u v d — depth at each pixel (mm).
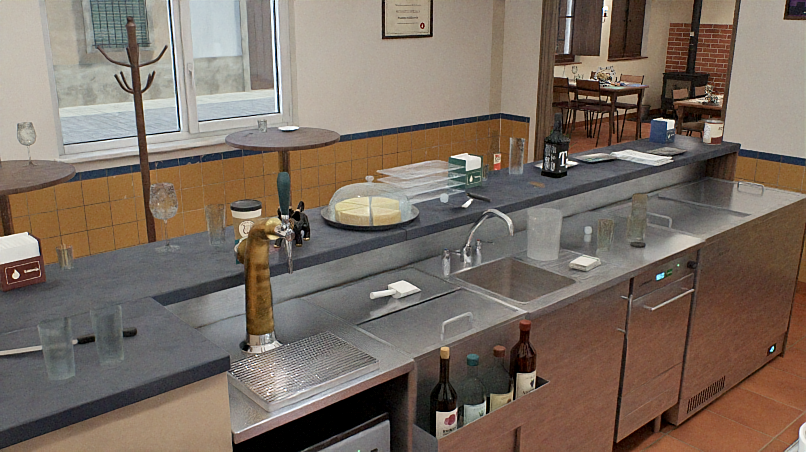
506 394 2128
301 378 1814
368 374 1885
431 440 1977
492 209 2556
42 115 3983
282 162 4203
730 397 3516
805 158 4580
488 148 6423
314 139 4090
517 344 2201
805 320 4368
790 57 4536
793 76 4545
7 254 1880
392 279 2530
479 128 6289
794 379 3683
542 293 2656
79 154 4184
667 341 2964
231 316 2226
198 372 1518
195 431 1570
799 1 4428
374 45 5356
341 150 5372
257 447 1875
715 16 11515
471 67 6063
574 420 2609
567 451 2626
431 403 2001
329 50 5110
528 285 2700
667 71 12278
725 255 3132
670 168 3457
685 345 3118
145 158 3992
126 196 4391
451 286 2468
